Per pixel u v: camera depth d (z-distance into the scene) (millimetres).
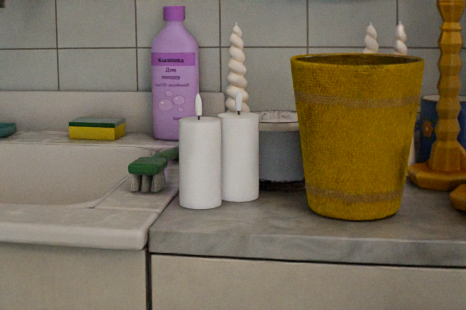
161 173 1032
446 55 967
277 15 1349
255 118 949
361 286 808
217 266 849
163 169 1042
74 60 1466
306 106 859
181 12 1322
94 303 897
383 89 810
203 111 1403
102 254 884
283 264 828
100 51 1449
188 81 1324
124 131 1411
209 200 930
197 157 921
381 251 796
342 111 826
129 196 994
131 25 1425
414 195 953
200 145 918
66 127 1481
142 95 1430
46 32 1472
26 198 1376
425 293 789
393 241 791
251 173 955
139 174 1001
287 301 833
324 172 860
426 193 960
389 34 1300
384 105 816
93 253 887
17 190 1380
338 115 829
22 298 923
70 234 870
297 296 829
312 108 855
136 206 947
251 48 1371
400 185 859
